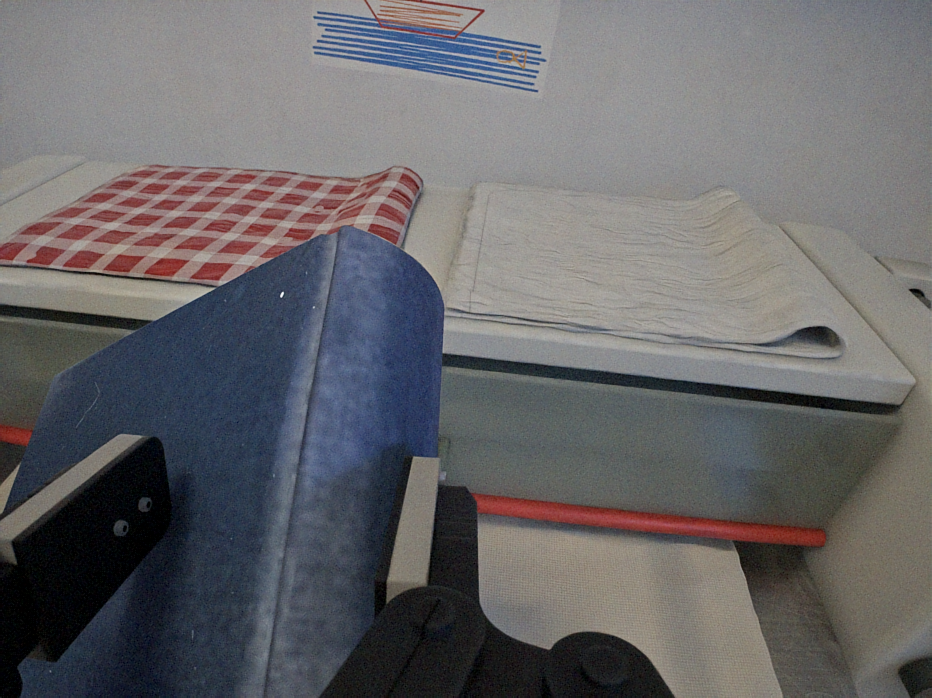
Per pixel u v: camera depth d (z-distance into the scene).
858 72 0.499
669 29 0.501
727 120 0.545
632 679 0.052
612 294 0.380
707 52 0.509
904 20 0.464
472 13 0.511
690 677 0.359
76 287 0.366
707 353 0.349
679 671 0.362
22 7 0.533
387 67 0.549
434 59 0.540
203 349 0.131
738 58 0.508
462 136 0.586
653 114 0.551
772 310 0.362
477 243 0.433
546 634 0.382
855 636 0.367
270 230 0.439
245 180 0.526
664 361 0.353
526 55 0.530
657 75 0.528
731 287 0.401
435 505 0.086
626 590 0.413
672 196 0.601
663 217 0.511
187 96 0.585
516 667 0.059
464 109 0.569
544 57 0.529
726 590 0.416
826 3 0.468
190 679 0.085
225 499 0.100
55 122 0.613
